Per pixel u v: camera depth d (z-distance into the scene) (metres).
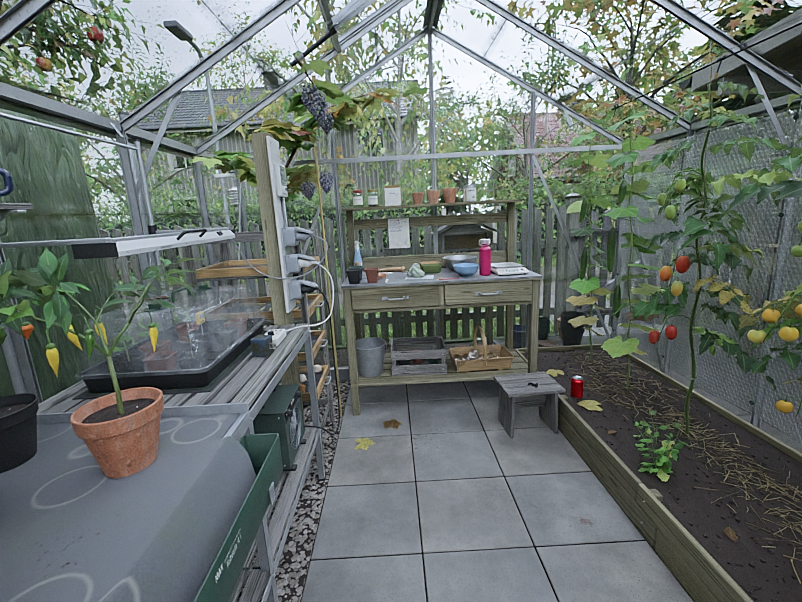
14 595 0.501
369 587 1.282
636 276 2.187
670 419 1.906
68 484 0.713
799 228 1.077
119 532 0.596
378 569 1.345
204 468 0.731
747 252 1.419
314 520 1.578
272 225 1.592
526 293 2.230
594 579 1.271
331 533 1.509
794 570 1.102
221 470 0.752
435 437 2.112
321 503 1.669
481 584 1.272
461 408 2.407
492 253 2.690
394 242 2.659
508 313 2.752
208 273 1.746
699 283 1.566
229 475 0.760
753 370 1.197
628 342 2.118
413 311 4.851
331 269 3.422
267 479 0.793
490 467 1.845
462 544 1.429
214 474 0.733
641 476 1.521
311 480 1.818
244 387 1.063
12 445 0.760
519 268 2.303
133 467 0.728
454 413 2.352
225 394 1.026
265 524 1.026
